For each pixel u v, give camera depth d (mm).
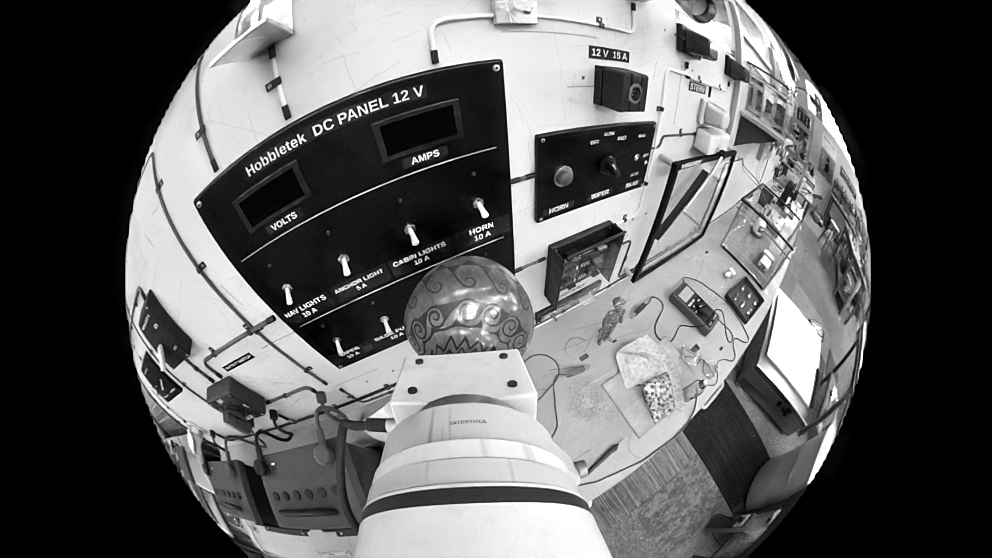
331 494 282
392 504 61
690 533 659
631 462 456
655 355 591
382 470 84
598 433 515
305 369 393
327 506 265
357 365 464
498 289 272
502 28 193
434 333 268
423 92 211
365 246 302
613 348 644
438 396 147
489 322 266
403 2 133
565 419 546
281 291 272
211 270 195
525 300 292
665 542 682
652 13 200
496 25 188
